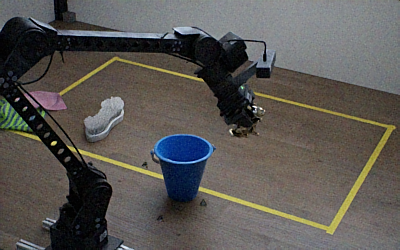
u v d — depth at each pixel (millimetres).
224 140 2143
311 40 2517
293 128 2220
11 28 1329
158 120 2240
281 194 1901
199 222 1783
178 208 1833
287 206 1854
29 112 1401
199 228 1762
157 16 2778
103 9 2886
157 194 1885
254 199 1878
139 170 1984
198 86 2462
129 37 1453
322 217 1816
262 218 1805
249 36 2626
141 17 2816
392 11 2338
